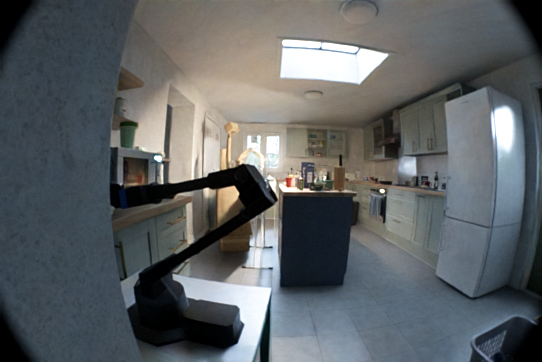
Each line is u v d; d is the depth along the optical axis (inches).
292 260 77.31
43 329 2.49
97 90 4.77
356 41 66.61
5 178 2.18
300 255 77.22
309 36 67.25
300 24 60.32
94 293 4.58
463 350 30.79
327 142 208.56
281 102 149.55
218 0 47.86
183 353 13.07
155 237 37.55
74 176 4.25
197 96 120.92
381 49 68.54
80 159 4.45
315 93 122.86
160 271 15.40
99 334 4.31
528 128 44.46
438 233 79.12
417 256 95.91
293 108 163.59
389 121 152.59
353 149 220.93
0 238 1.98
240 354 13.83
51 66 2.94
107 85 5.17
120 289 5.88
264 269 93.45
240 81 111.95
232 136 220.68
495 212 47.17
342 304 63.68
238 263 99.02
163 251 41.09
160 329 14.80
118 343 5.04
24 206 2.66
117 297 5.63
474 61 56.60
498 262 48.00
